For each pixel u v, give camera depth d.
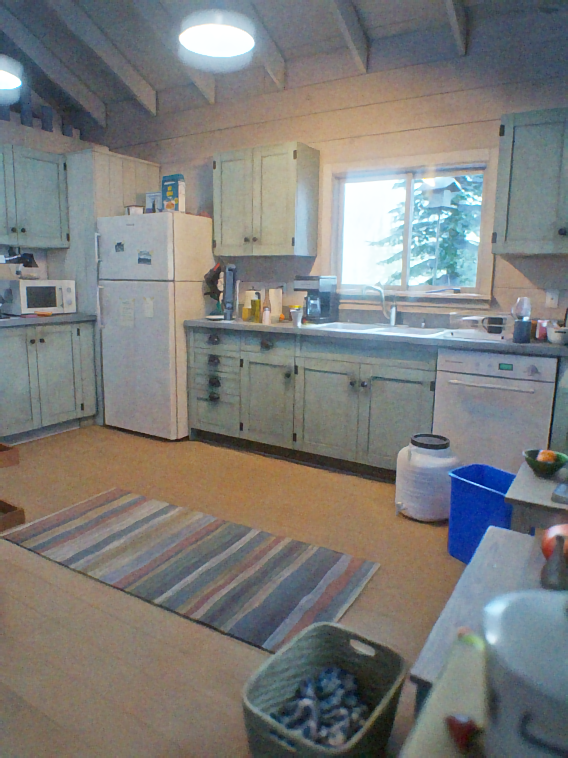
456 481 2.288
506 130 2.802
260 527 2.631
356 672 1.513
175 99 4.355
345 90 3.570
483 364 2.772
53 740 1.371
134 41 3.950
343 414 3.286
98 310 4.022
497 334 2.858
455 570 2.256
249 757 1.340
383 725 1.299
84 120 4.967
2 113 4.320
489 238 3.215
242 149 3.702
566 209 2.710
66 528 2.559
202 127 4.246
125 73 4.154
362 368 3.162
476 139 3.182
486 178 3.187
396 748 1.372
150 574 2.178
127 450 3.762
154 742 1.378
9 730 1.396
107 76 4.410
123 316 3.961
